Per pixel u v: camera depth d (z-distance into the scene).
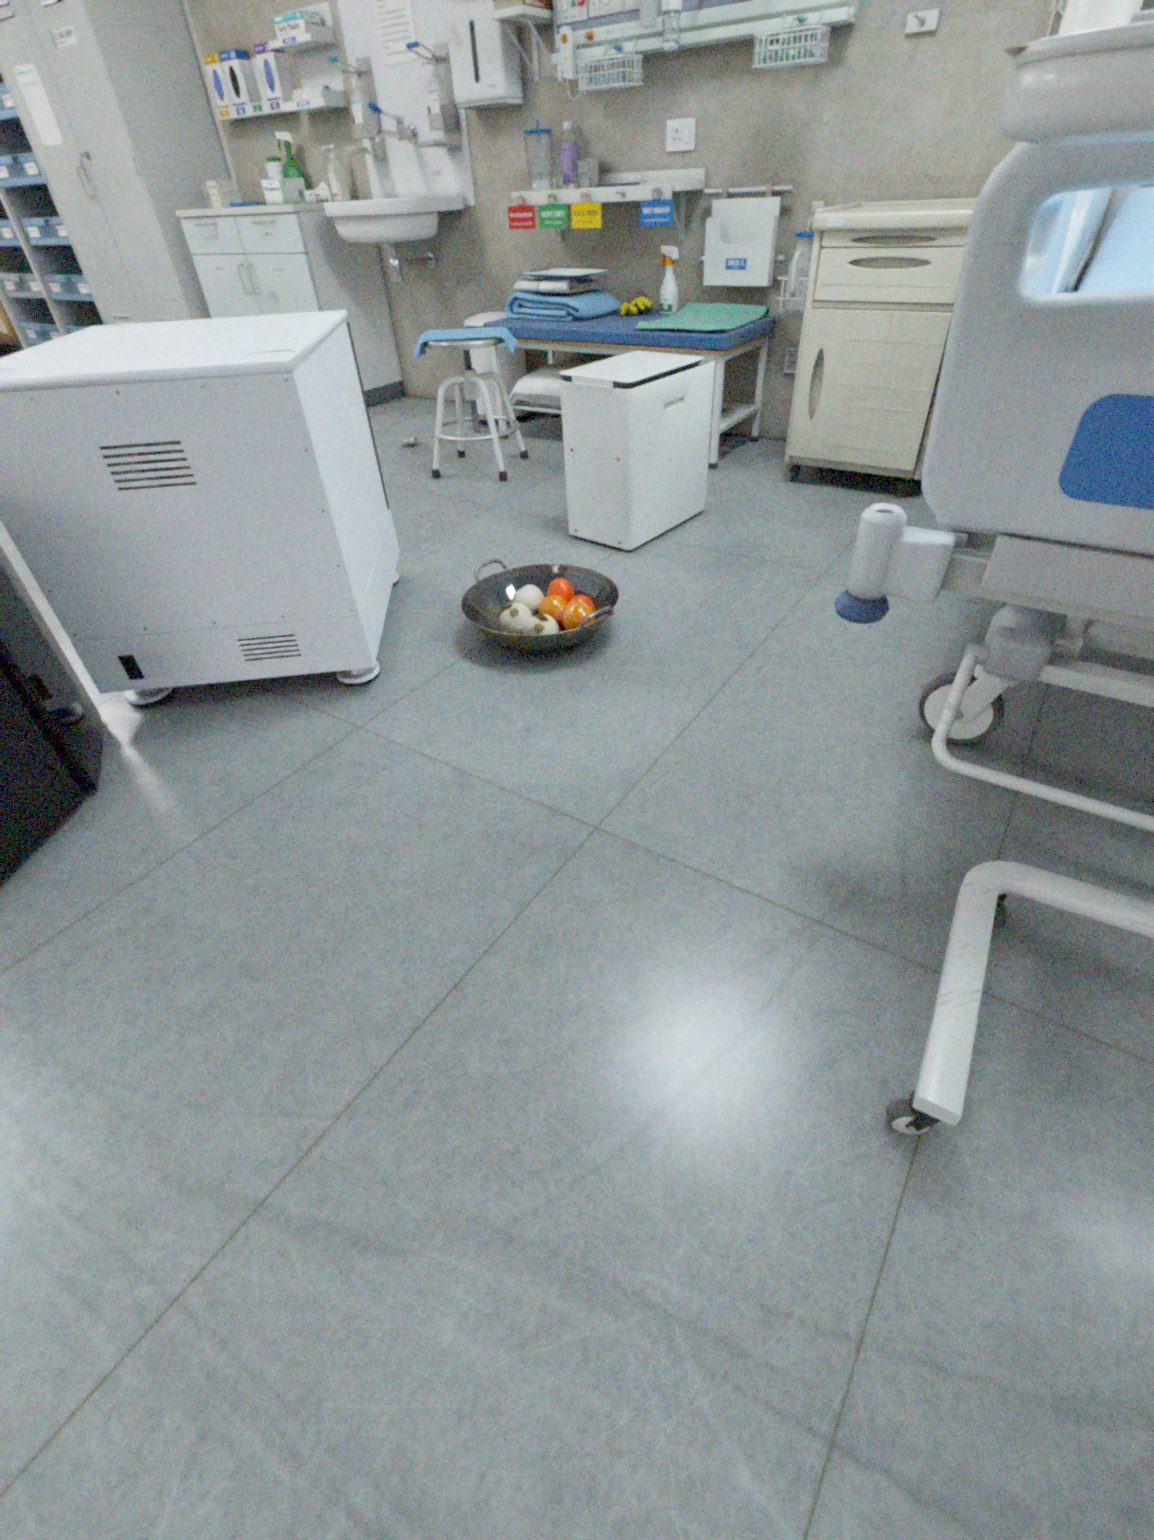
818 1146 0.816
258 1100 0.886
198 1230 0.776
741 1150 0.816
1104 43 0.297
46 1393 0.674
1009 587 0.861
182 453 1.255
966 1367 0.660
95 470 1.257
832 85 2.298
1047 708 1.450
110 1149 0.848
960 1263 0.723
